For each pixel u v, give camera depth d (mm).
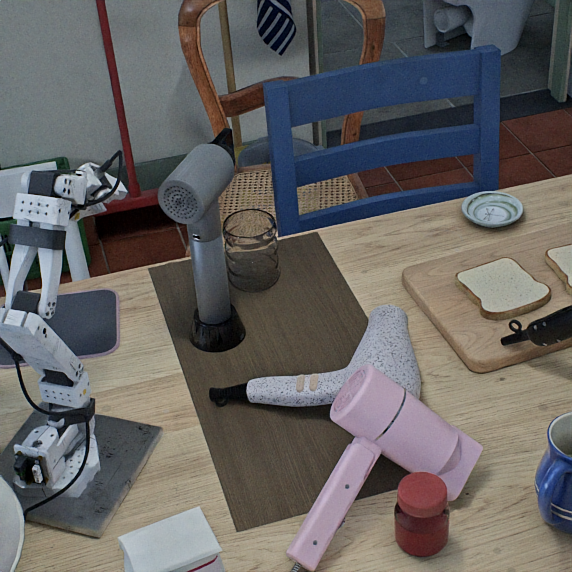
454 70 1827
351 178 2471
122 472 1317
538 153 3401
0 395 1462
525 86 3770
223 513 1273
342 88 1798
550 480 1144
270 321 1556
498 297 1515
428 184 3291
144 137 3239
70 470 1304
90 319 1580
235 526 1255
